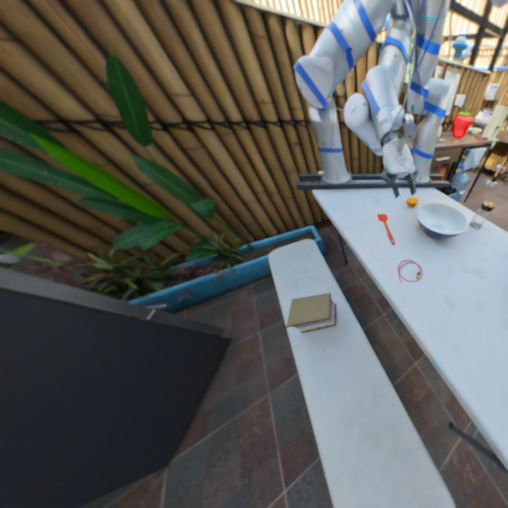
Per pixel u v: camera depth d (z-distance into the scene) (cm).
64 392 43.1
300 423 75.4
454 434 78.0
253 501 60.8
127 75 55.9
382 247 59.2
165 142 78.1
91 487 46.3
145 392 58.0
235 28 69.2
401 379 90.4
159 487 60.8
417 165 88.4
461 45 144.8
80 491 44.6
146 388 58.3
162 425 62.0
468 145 150.7
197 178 92.4
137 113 61.0
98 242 87.3
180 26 62.8
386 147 46.7
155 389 60.6
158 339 62.2
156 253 105.3
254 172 106.5
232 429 72.1
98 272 79.0
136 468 54.9
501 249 65.4
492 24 132.2
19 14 48.3
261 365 88.4
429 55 56.8
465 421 81.4
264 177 110.3
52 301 42.4
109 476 49.4
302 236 136.7
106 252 90.9
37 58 54.1
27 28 49.8
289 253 89.8
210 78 73.7
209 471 64.2
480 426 30.6
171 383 65.4
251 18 69.8
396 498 40.2
